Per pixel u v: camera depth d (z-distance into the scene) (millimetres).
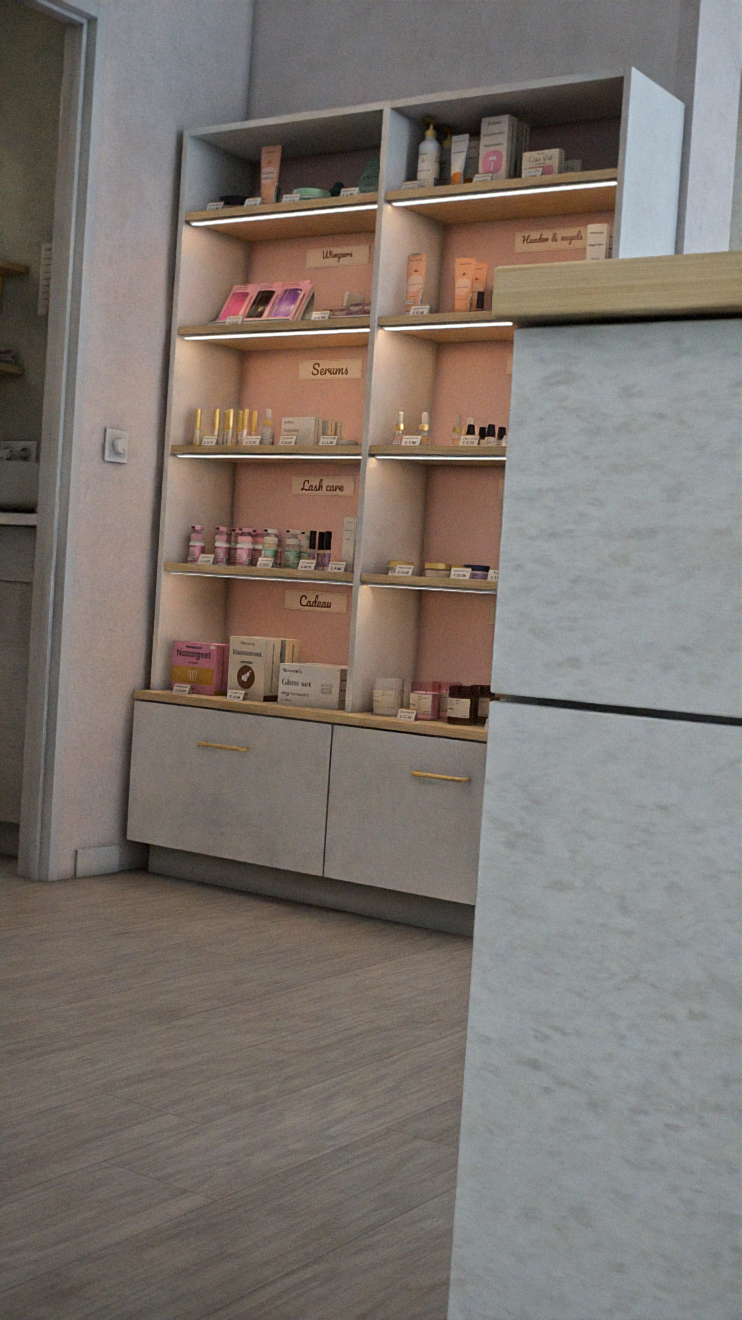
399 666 3933
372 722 3668
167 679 4156
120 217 3950
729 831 723
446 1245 1874
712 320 728
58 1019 2718
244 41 4282
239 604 4309
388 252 3757
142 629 4133
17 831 4236
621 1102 753
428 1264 1817
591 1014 762
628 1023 751
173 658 4121
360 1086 2459
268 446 3920
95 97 3840
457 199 3678
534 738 779
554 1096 773
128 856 4155
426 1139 2237
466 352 3912
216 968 3152
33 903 3652
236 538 4139
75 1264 1755
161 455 4141
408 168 3798
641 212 3459
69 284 3865
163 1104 2313
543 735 776
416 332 3811
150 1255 1792
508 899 787
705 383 730
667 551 740
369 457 3758
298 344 4119
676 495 738
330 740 3736
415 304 3747
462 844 3535
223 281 4216
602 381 759
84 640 3962
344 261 4115
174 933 3439
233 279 4249
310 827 3768
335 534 4132
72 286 3870
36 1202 1921
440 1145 2216
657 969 743
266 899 3878
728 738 724
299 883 3872
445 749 3560
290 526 4213
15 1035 2607
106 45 3864
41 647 3910
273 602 4245
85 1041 2600
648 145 3462
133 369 4031
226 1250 1819
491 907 793
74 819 3981
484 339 3849
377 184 3876
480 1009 796
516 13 3847
